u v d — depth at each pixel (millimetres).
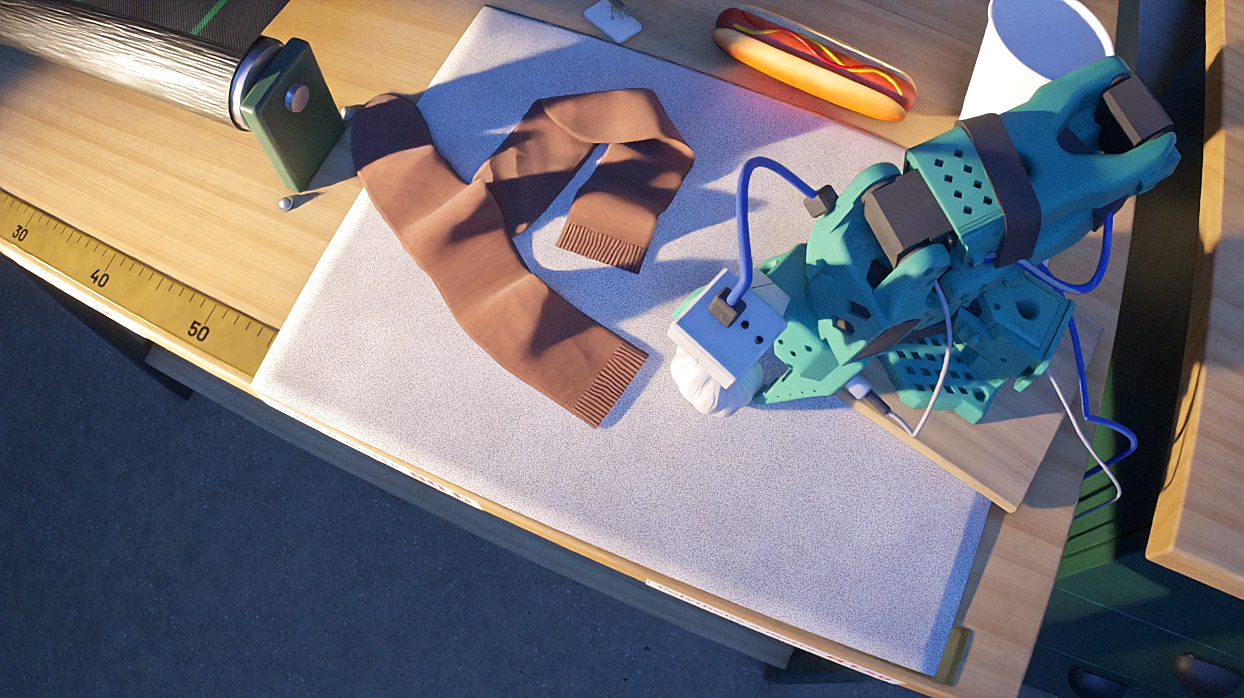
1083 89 363
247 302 549
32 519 1344
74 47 520
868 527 495
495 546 1343
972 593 481
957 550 489
